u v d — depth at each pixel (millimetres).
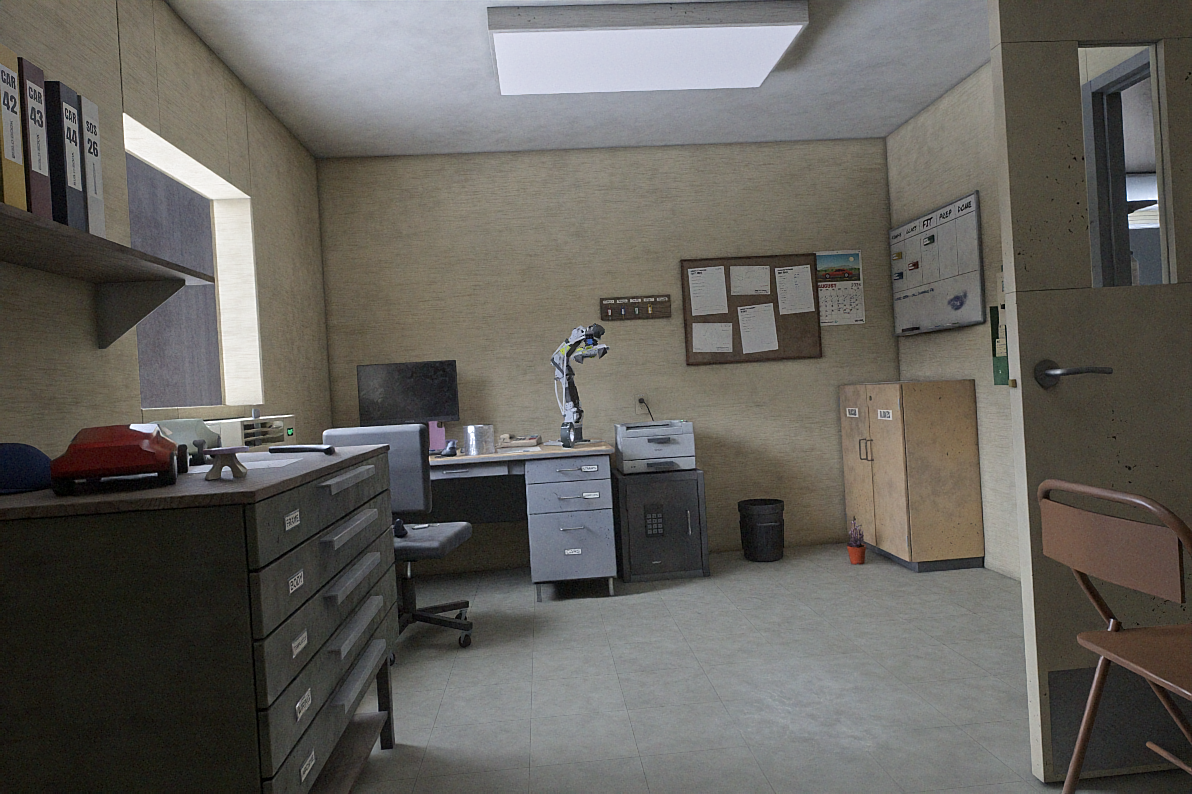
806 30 3081
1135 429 1820
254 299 3265
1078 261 1809
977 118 3626
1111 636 1528
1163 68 1830
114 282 2056
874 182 4554
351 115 3696
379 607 1877
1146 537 1268
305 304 3944
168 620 1184
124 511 1173
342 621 1673
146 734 1182
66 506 1165
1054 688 1803
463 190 4371
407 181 4348
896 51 3336
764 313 4488
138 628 1181
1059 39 1806
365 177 4330
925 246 4152
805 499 4522
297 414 3707
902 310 4456
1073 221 1808
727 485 4486
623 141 4337
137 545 1181
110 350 2118
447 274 4364
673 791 1882
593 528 3613
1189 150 1831
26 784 1168
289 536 1344
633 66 3117
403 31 2885
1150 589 1266
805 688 2454
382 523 2104
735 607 3375
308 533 1452
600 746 2142
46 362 1839
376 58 3098
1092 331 1812
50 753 1171
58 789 1172
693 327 4457
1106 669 1554
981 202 3636
